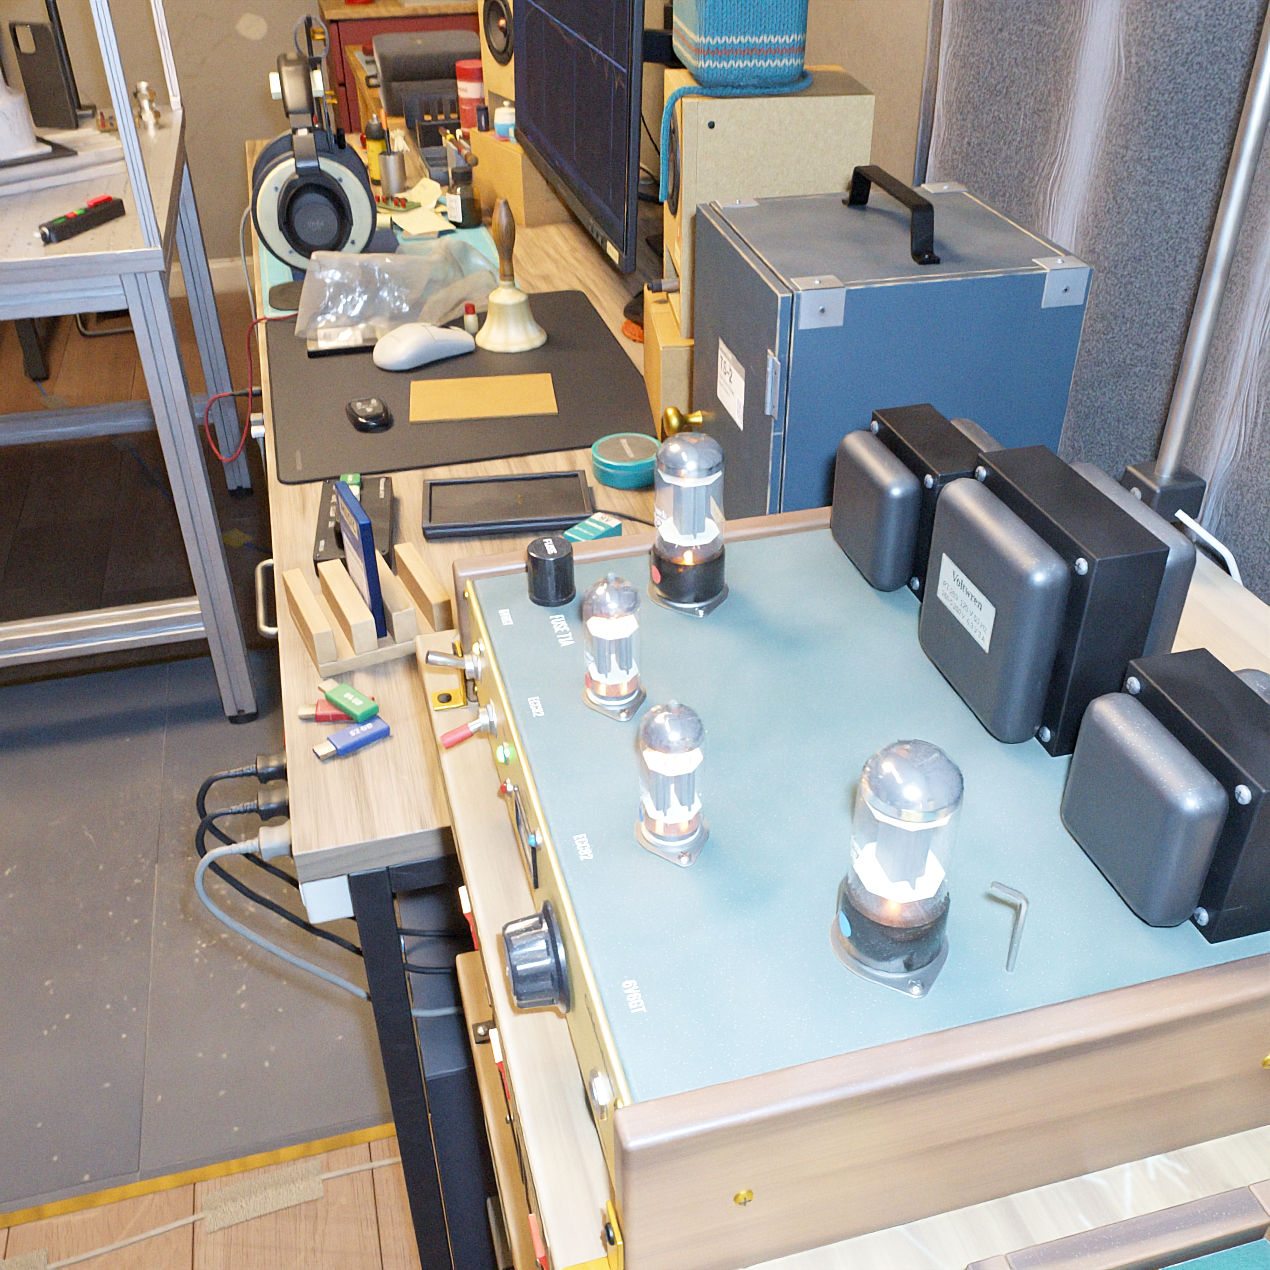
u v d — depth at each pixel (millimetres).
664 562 537
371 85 2446
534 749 468
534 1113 422
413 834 797
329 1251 1342
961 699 491
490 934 487
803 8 1045
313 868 790
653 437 1258
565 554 538
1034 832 430
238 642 2003
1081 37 898
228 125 3599
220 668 2020
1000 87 960
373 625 927
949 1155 371
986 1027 359
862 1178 366
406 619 938
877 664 511
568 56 1433
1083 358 919
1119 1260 364
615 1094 355
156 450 2938
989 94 968
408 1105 936
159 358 1745
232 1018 1594
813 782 452
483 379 1371
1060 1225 388
